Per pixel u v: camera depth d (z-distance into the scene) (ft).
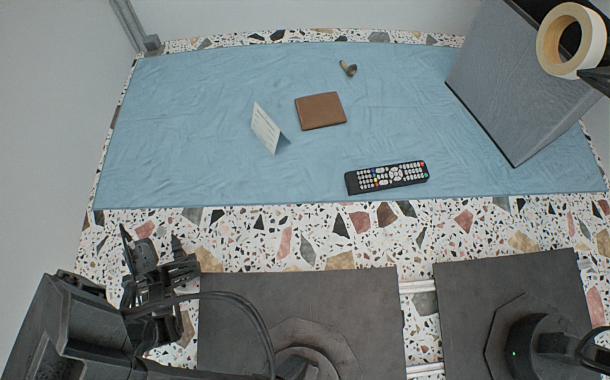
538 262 1.809
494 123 2.202
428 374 1.580
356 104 2.433
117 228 2.011
